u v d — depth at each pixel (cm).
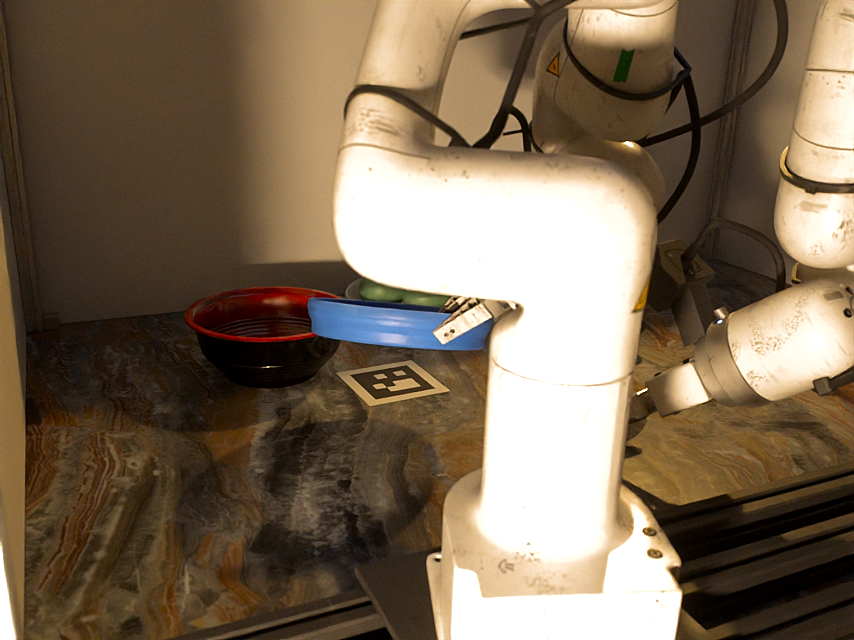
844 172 54.8
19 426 71.8
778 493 67.7
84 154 102.6
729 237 147.2
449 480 73.0
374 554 62.3
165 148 106.4
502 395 43.7
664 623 42.2
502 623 41.3
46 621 54.3
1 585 27.0
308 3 108.3
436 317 71.0
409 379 93.9
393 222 41.4
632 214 39.7
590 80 60.5
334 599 52.6
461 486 50.8
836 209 55.3
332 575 59.8
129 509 67.1
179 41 103.2
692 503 64.9
